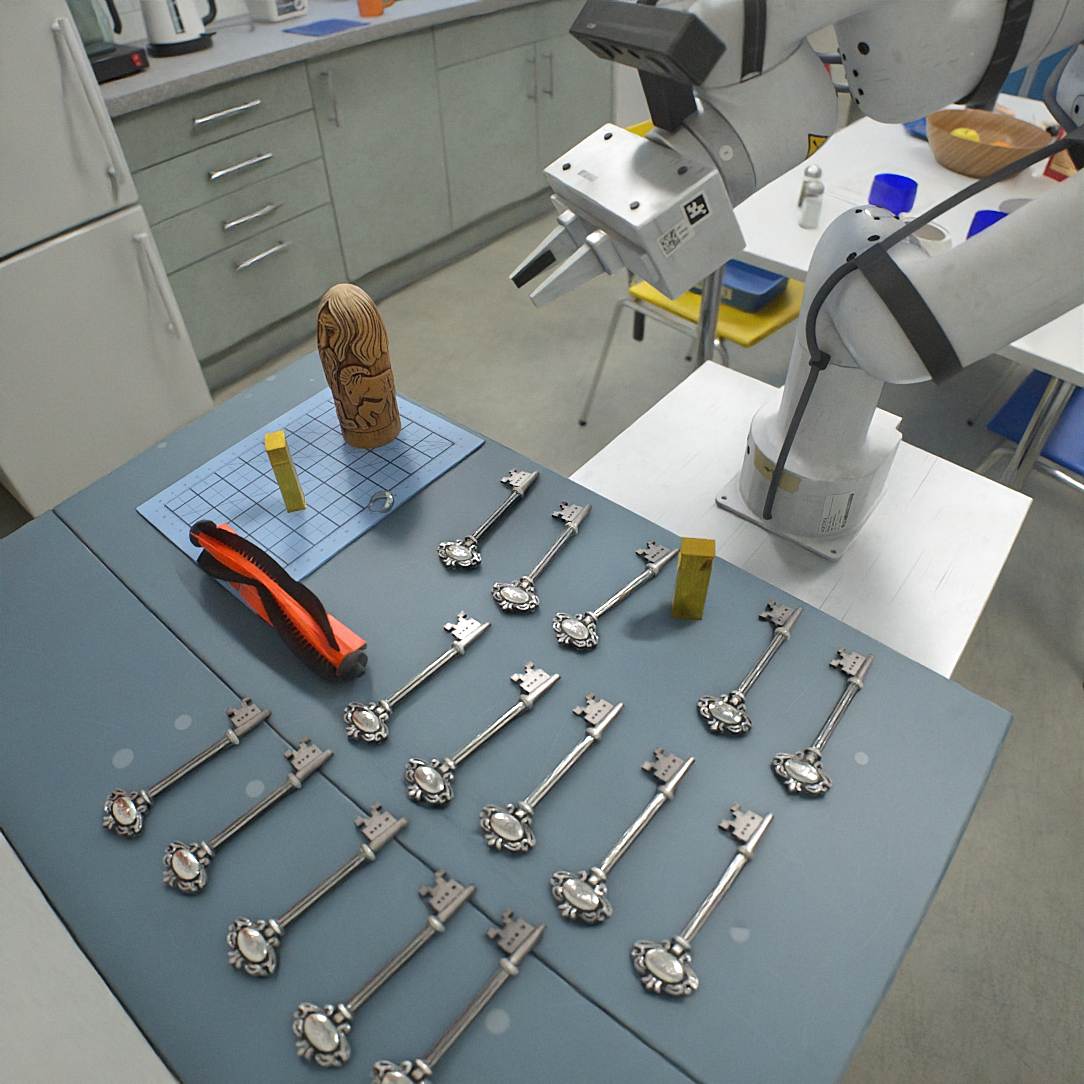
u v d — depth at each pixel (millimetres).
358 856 400
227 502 602
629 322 2541
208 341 2162
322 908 387
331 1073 331
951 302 427
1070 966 1142
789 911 381
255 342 2371
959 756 439
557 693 479
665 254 434
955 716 458
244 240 2096
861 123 1842
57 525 593
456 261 2885
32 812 421
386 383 609
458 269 2837
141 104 1653
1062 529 1846
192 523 587
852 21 405
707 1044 338
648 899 389
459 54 2349
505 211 2993
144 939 373
